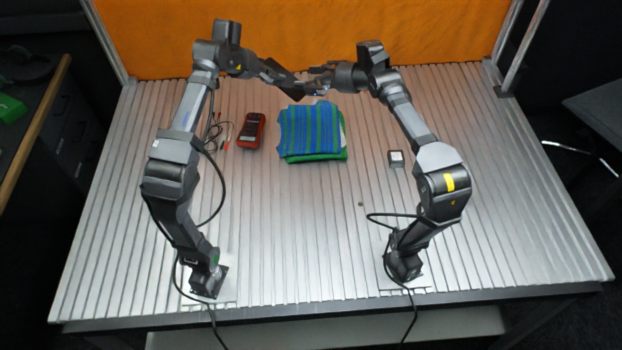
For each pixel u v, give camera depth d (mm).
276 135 1406
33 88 1788
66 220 2242
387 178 1293
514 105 1480
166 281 1085
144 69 1557
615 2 2088
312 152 1313
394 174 1310
